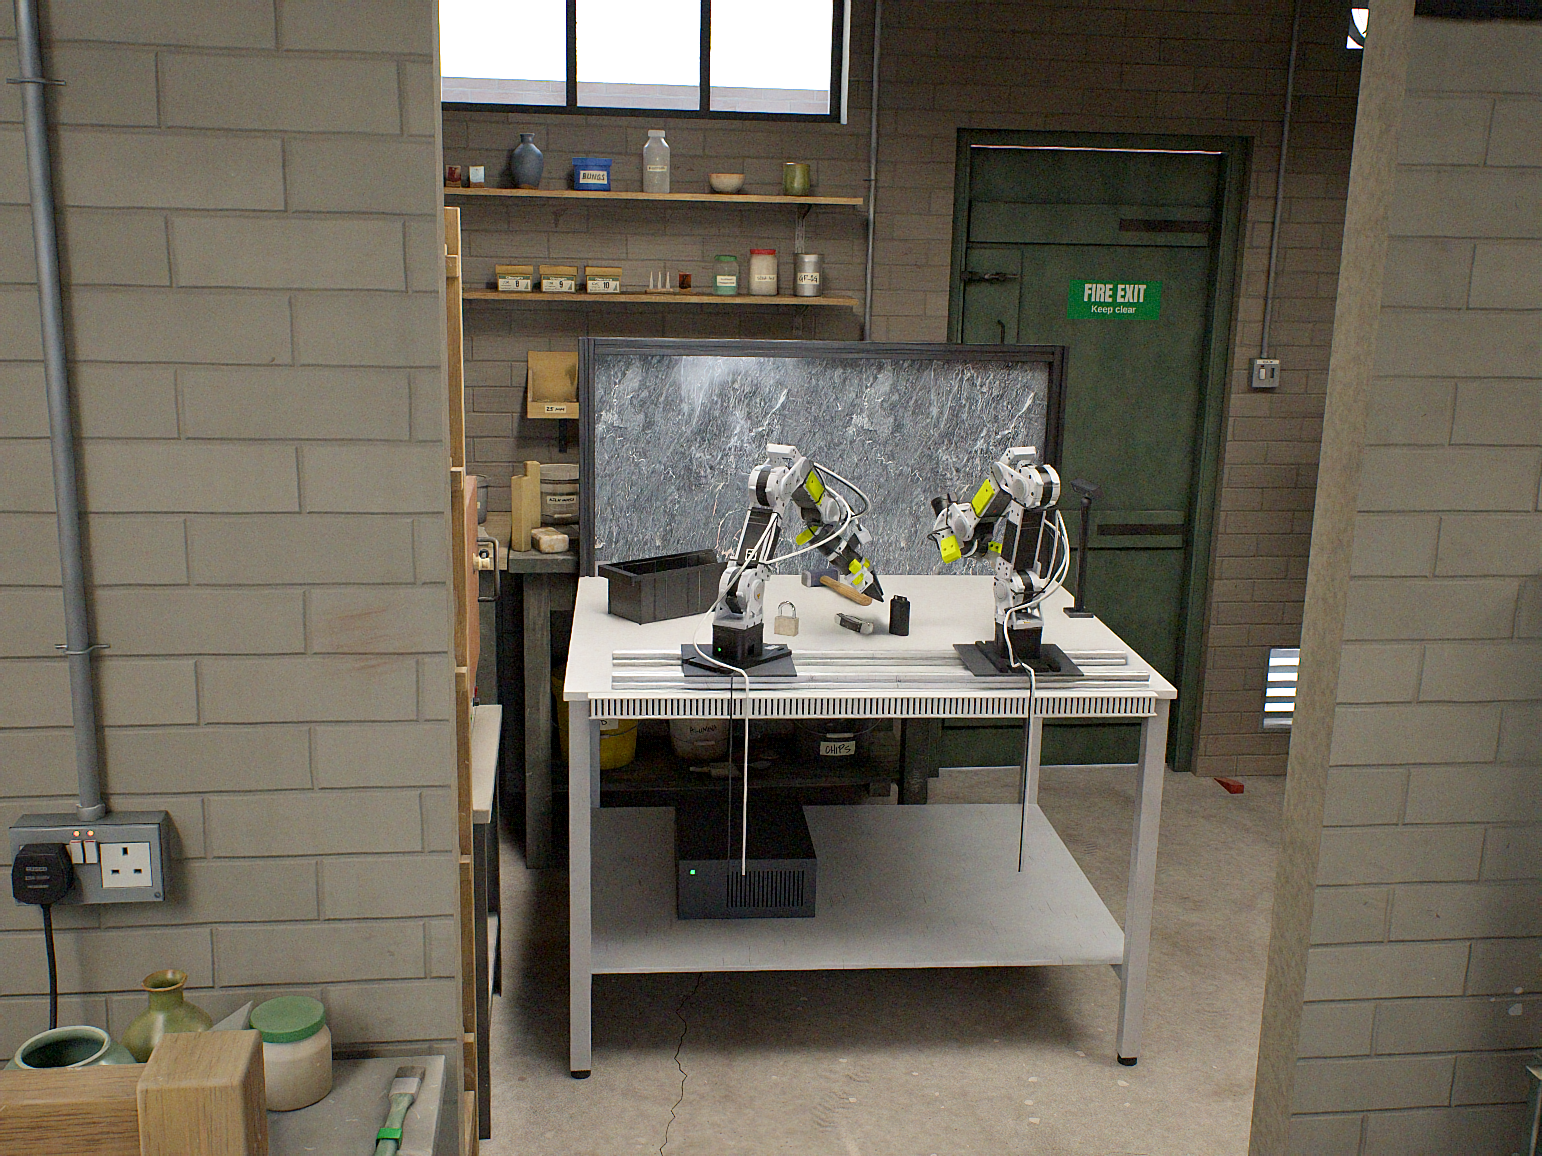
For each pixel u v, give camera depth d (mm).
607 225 4605
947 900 3730
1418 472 1768
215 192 1538
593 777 4226
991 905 3709
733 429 4095
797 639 3575
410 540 1640
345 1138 1587
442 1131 1800
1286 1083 1954
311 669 1658
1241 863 4572
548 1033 3549
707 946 3470
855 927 3579
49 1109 679
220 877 1698
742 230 4658
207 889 1699
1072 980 3852
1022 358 4076
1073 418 5041
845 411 4109
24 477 1577
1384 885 1885
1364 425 1752
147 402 1575
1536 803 1885
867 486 4160
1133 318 4991
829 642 3557
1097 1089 3379
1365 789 1852
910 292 4764
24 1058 1483
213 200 1540
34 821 1634
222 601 1630
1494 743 1860
